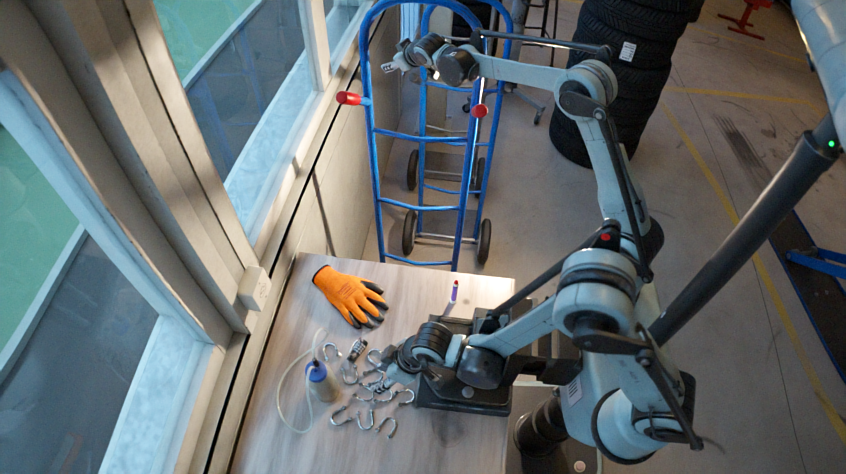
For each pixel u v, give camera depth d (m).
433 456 1.031
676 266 2.472
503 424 1.083
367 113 1.295
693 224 2.676
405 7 3.205
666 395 0.514
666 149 3.117
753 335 2.183
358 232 2.296
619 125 2.618
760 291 2.365
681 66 3.935
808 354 2.092
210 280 0.890
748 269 2.466
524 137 3.109
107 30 0.474
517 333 0.705
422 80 1.644
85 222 0.785
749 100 3.690
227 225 0.920
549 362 0.908
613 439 0.773
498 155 2.985
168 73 0.632
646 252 0.857
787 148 3.274
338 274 1.307
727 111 3.520
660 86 2.389
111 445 0.890
